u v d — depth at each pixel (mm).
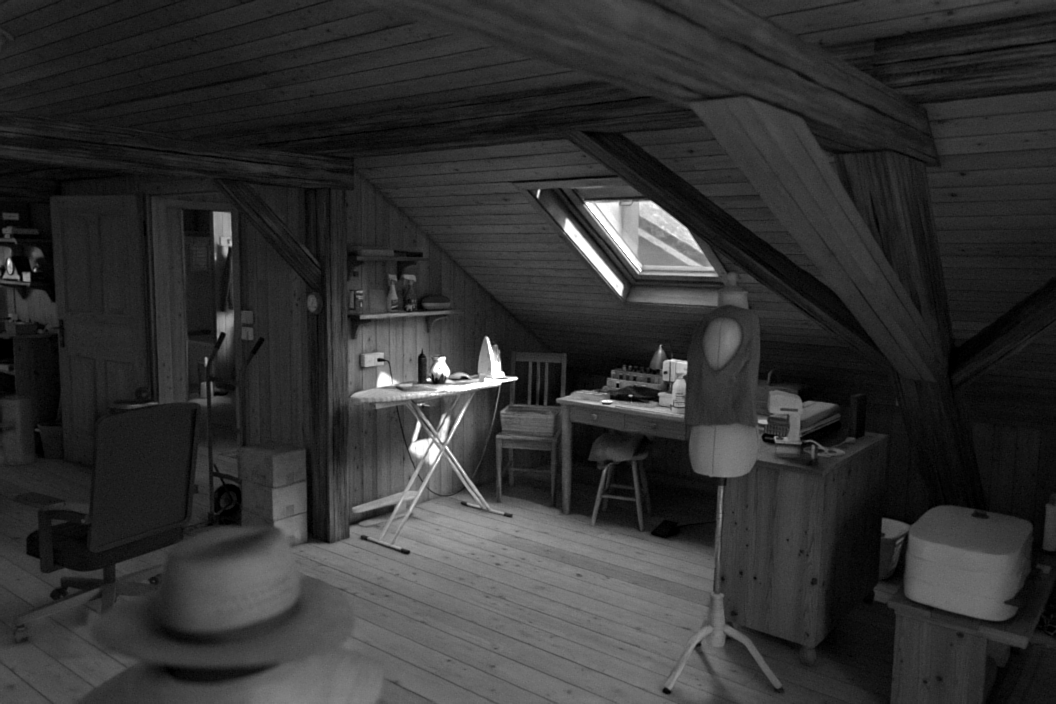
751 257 3518
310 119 4438
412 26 3415
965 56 2491
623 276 5061
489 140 3730
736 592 3509
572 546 4678
